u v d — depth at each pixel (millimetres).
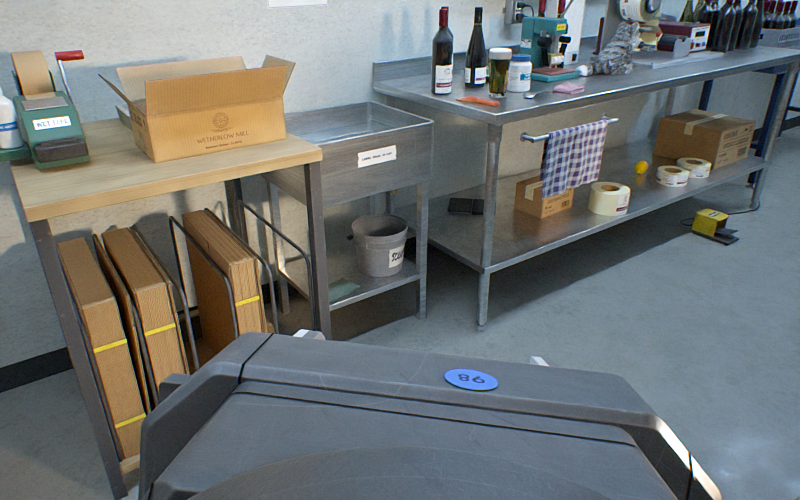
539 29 2407
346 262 2418
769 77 4452
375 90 2453
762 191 3685
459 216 2647
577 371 135
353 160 1922
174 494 79
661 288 2627
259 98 1574
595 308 2485
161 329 1551
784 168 4074
